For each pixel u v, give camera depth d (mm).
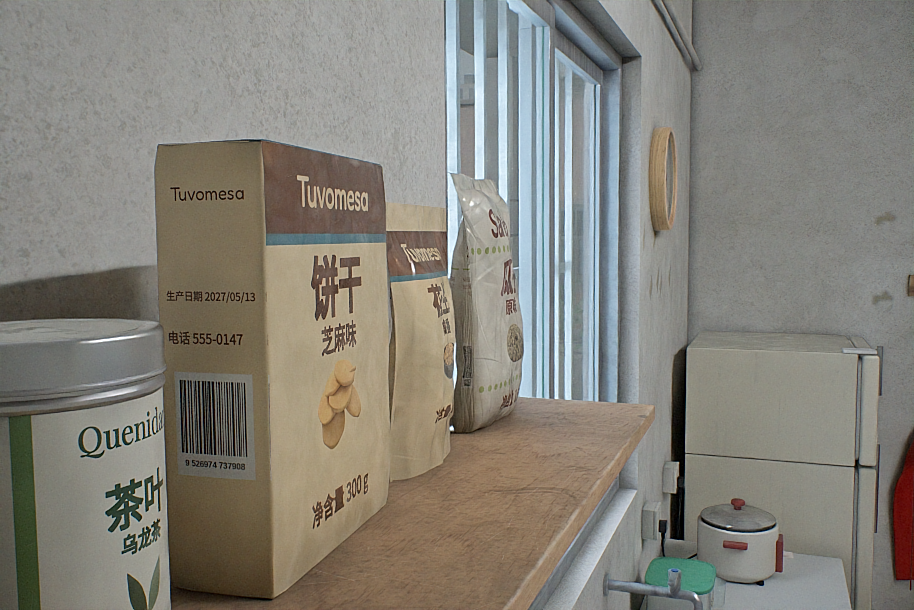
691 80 3407
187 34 526
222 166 360
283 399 375
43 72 424
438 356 571
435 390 571
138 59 487
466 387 680
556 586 1670
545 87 1575
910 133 3150
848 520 2787
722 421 2903
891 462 3261
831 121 3240
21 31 412
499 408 710
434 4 896
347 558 420
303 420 394
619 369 2287
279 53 623
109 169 467
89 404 262
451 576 397
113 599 272
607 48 2037
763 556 2500
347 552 428
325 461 419
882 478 3277
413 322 552
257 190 356
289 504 382
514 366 732
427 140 886
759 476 2874
